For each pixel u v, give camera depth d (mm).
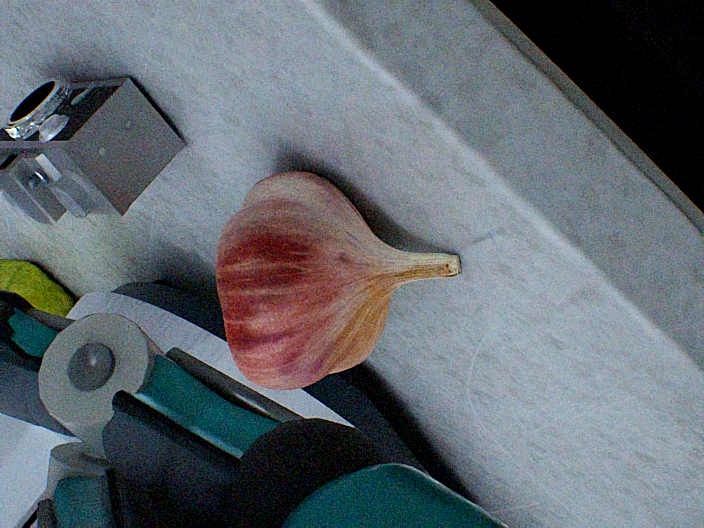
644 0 685
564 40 532
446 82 282
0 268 591
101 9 339
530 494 424
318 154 326
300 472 103
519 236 294
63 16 359
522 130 287
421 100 280
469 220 303
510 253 303
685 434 318
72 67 384
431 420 427
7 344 120
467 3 288
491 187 285
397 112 285
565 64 545
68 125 359
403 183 310
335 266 310
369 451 106
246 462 105
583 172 291
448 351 372
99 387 114
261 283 304
